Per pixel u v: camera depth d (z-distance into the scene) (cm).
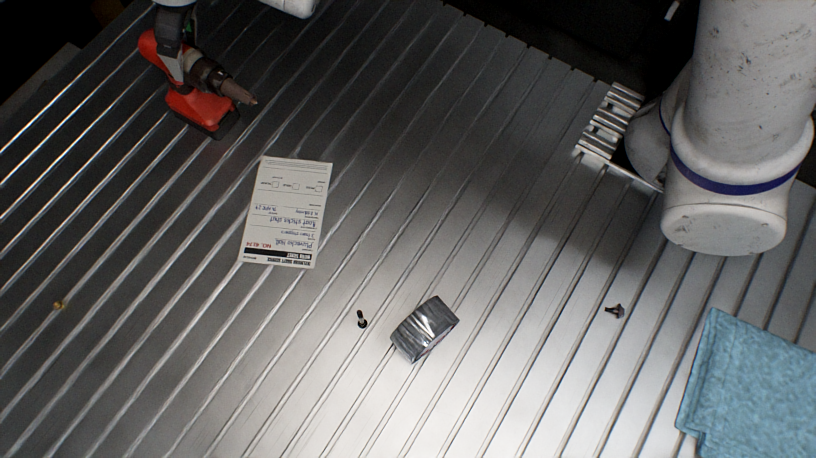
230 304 98.7
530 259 102.3
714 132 64.9
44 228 103.5
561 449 91.7
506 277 102.3
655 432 91.7
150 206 106.3
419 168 108.9
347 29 121.0
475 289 100.1
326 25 121.3
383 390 93.6
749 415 89.7
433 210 105.7
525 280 100.9
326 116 113.1
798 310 99.4
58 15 196.6
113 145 110.0
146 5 122.8
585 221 105.2
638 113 107.0
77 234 103.1
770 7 47.4
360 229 104.1
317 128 111.9
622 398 94.7
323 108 113.6
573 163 111.0
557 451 91.6
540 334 97.3
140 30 120.3
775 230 74.2
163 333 96.7
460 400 93.2
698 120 66.0
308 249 102.5
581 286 100.6
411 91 115.4
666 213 80.2
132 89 116.0
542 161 109.9
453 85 116.0
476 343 96.6
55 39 206.1
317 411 92.3
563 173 108.8
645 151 101.2
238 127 111.8
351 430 91.3
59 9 194.9
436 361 95.4
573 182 108.1
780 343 94.4
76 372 94.5
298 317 98.0
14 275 100.2
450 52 119.1
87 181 107.1
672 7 186.4
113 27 120.5
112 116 112.4
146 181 107.2
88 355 95.2
